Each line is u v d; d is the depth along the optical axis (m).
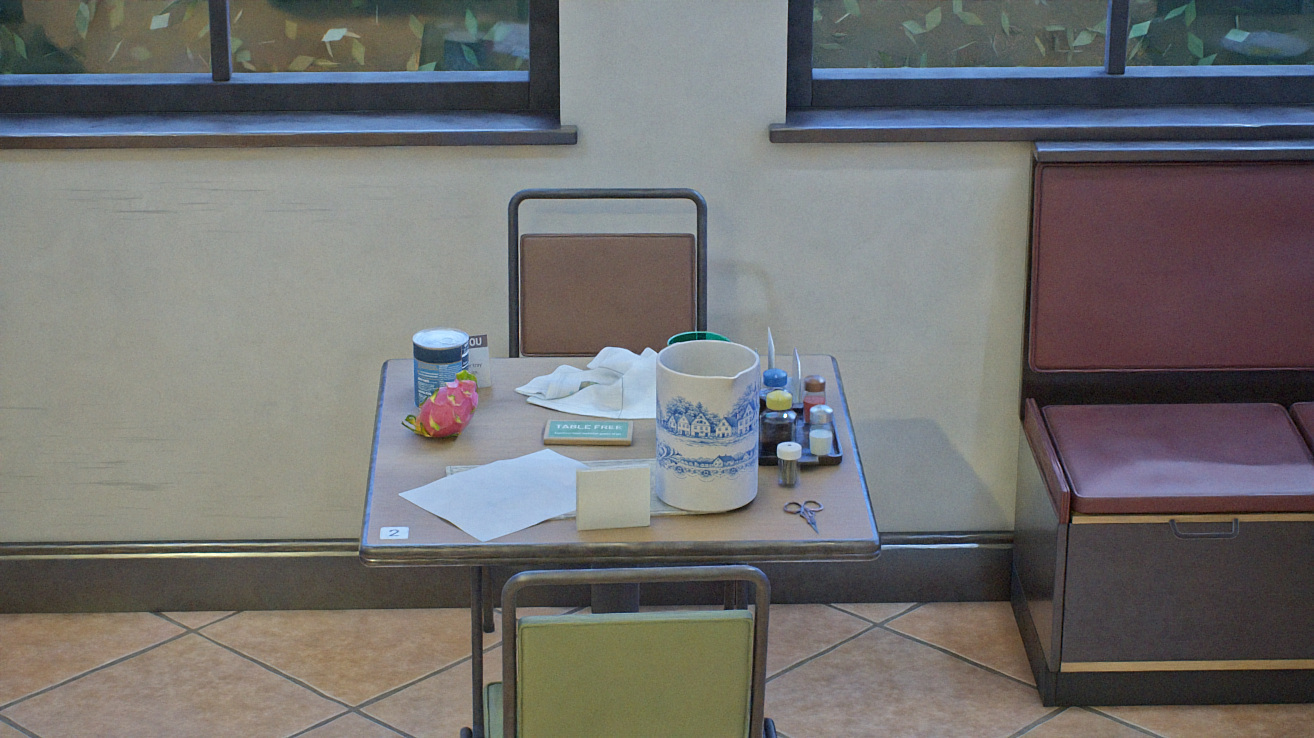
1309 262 5.686
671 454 4.591
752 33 5.580
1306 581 5.472
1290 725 5.529
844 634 5.858
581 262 5.534
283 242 5.698
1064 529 5.420
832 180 5.686
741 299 5.766
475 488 4.696
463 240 5.707
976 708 5.586
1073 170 5.627
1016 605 5.899
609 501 4.557
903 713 5.568
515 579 4.066
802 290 5.763
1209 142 5.630
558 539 4.539
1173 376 5.817
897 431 5.874
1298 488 5.416
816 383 4.893
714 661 4.161
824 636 5.850
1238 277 5.689
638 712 4.206
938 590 5.977
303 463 5.860
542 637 4.119
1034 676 5.688
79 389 5.791
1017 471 5.876
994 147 5.673
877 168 5.681
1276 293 5.697
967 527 5.952
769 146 5.659
